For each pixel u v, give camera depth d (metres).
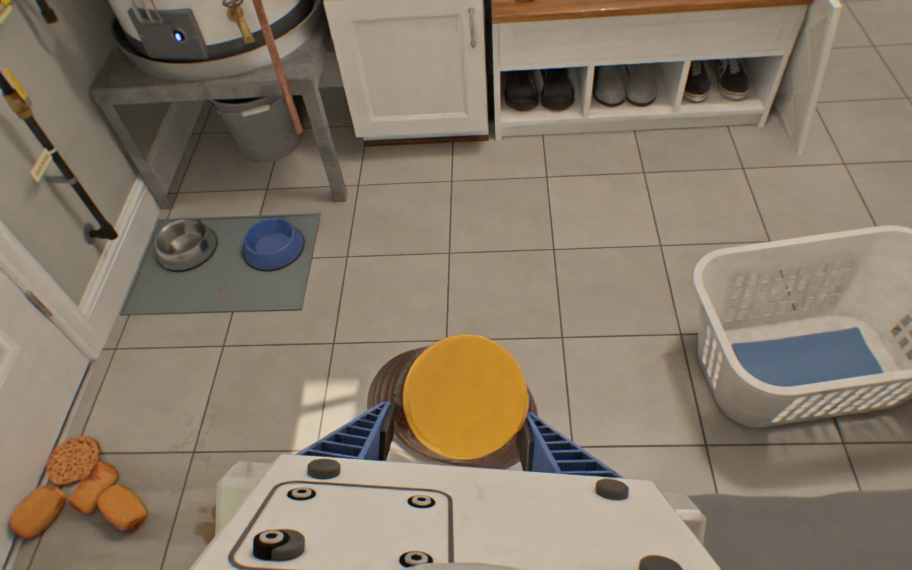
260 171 2.224
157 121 2.176
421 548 0.093
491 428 0.212
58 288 1.641
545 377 1.653
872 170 1.998
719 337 1.369
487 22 2.283
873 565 1.322
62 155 1.697
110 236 1.784
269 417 1.647
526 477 0.123
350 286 1.885
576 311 1.769
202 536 1.476
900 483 1.422
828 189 1.965
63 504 1.527
